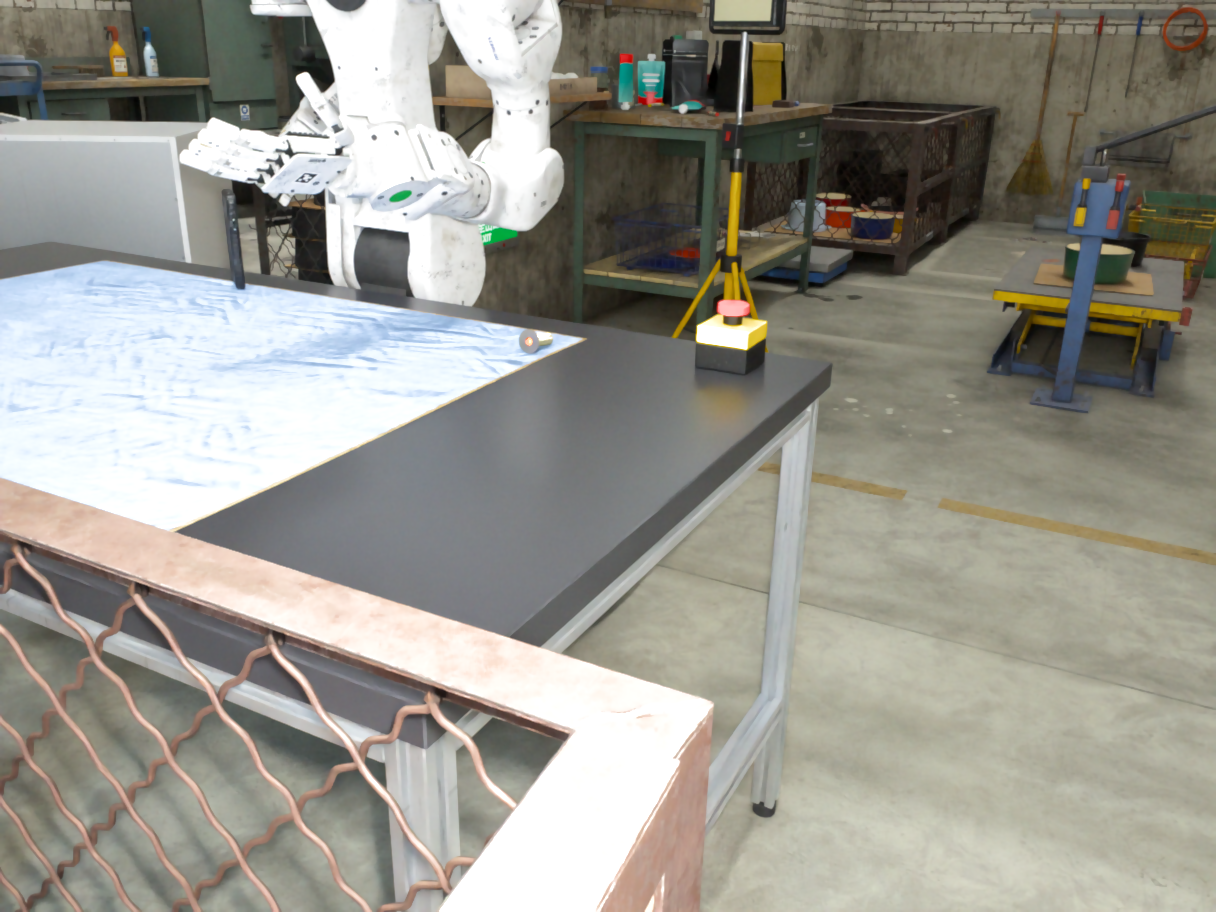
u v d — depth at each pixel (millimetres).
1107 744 1744
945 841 1522
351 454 999
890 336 4198
